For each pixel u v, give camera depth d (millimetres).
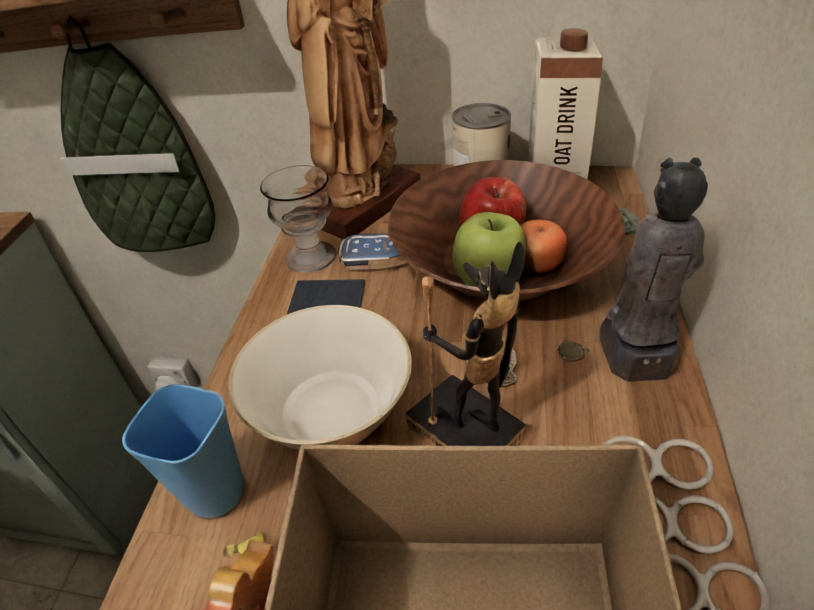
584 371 535
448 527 397
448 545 413
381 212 748
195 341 1206
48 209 1009
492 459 336
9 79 838
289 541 304
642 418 490
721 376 483
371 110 682
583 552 404
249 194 935
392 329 502
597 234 610
